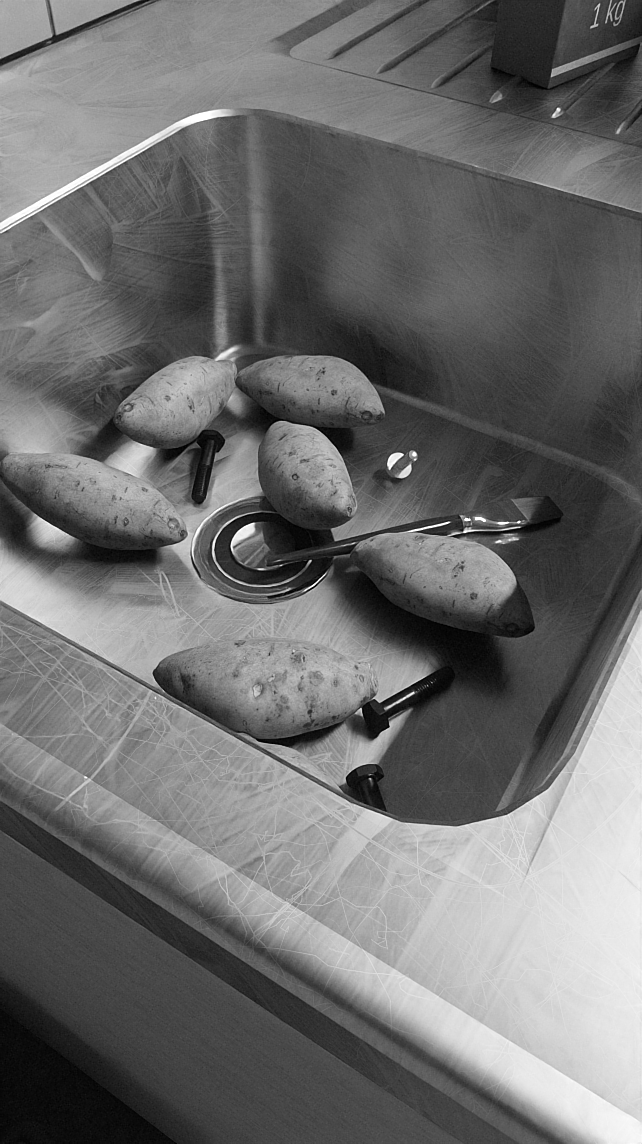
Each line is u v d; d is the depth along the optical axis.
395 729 0.468
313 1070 0.272
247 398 0.649
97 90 0.586
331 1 0.716
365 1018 0.216
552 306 0.551
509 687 0.488
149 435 0.564
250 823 0.250
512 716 0.475
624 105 0.607
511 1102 0.205
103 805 0.251
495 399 0.615
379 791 0.433
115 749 0.264
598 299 0.533
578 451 0.605
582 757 0.266
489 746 0.463
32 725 0.269
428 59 0.654
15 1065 1.008
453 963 0.226
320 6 0.707
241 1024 0.285
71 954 0.384
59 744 0.265
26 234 0.483
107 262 0.544
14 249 0.479
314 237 0.612
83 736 0.267
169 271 0.598
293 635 0.507
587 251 0.519
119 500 0.512
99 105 0.570
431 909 0.235
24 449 0.540
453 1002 0.220
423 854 0.245
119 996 0.390
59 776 0.257
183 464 0.600
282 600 0.523
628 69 0.651
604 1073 0.210
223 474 0.595
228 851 0.244
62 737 0.266
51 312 0.519
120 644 0.500
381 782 0.448
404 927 0.232
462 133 0.556
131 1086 0.679
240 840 0.246
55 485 0.508
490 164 0.528
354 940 0.229
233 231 0.625
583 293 0.536
